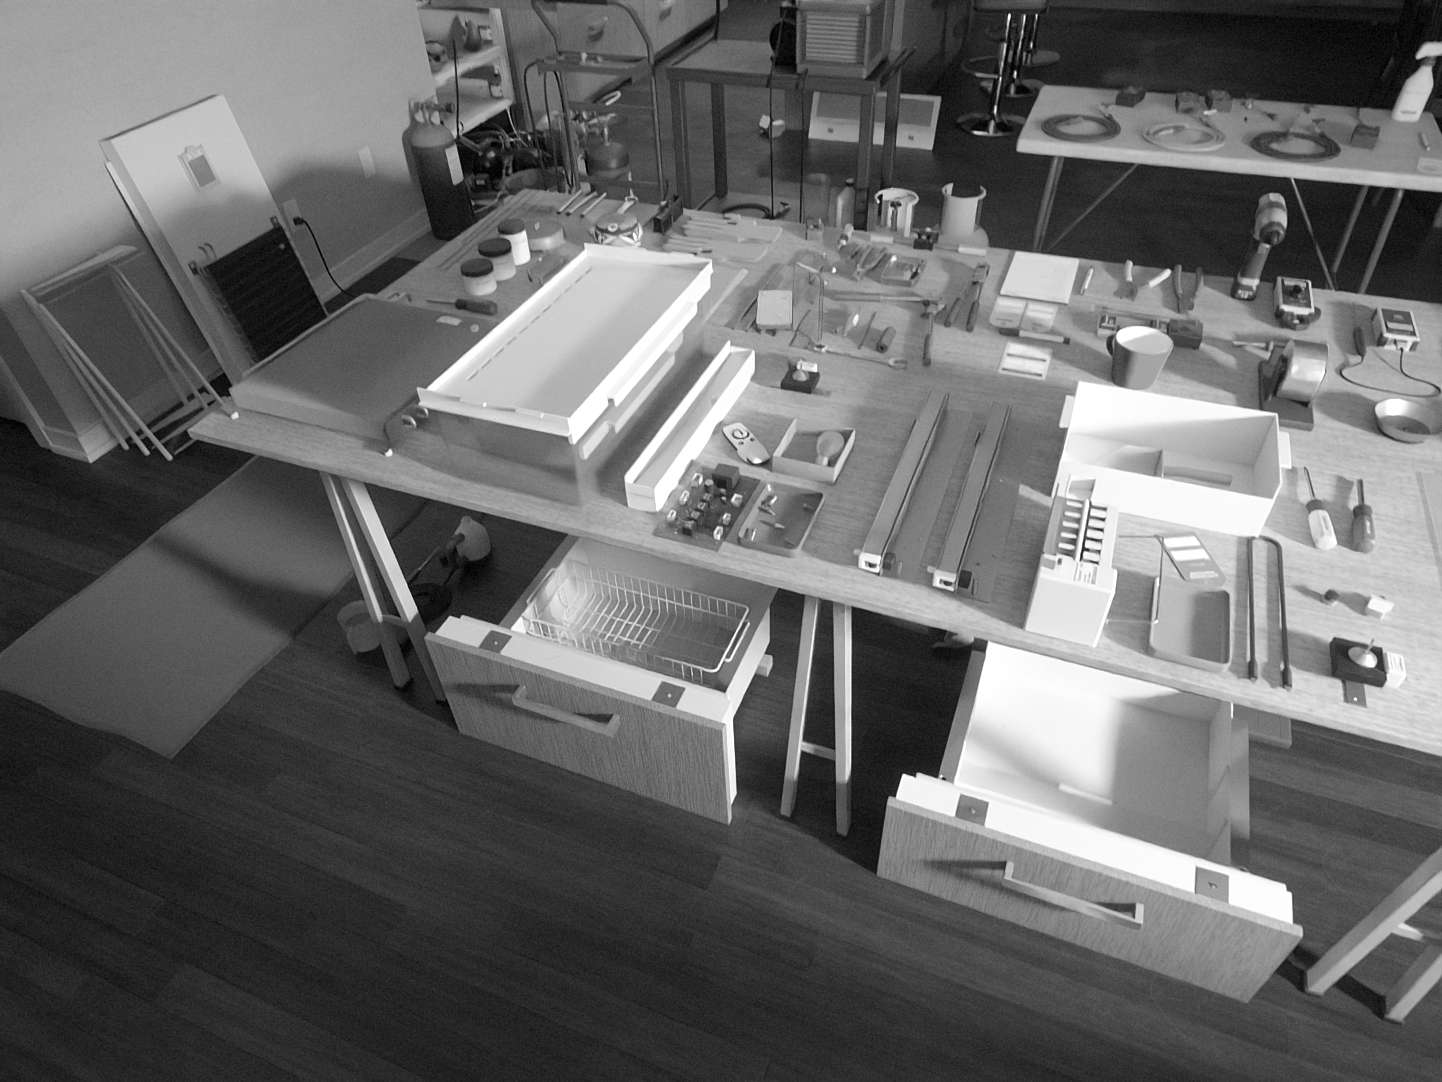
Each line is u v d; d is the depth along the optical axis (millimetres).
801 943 1779
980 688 2148
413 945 1806
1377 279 3639
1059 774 1971
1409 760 2025
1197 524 1423
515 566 2603
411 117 4108
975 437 1565
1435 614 1277
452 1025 1692
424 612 2471
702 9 6582
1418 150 2674
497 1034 1677
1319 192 4275
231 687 2311
